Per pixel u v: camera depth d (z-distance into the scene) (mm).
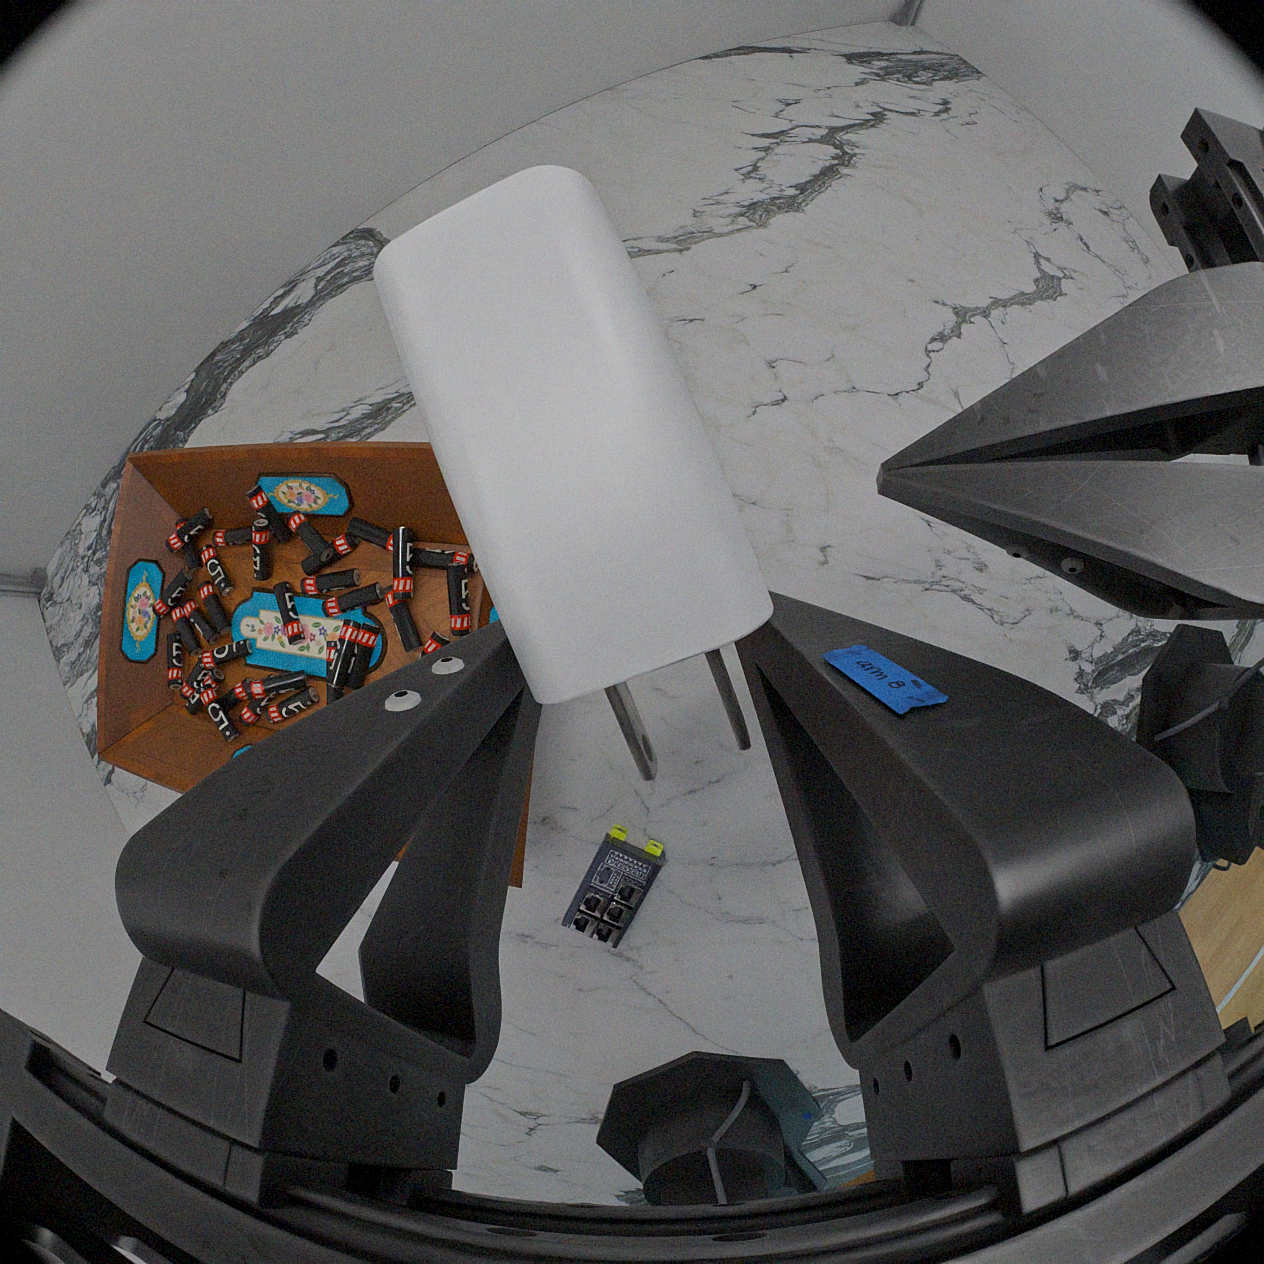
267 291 422
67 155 146
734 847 408
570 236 59
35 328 238
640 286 66
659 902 410
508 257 60
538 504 67
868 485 406
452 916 65
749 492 410
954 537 403
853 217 408
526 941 413
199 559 387
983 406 66
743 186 413
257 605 388
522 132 422
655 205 416
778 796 407
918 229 405
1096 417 55
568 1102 410
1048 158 398
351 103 289
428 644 371
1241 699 307
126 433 420
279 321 429
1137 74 216
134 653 364
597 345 61
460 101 351
